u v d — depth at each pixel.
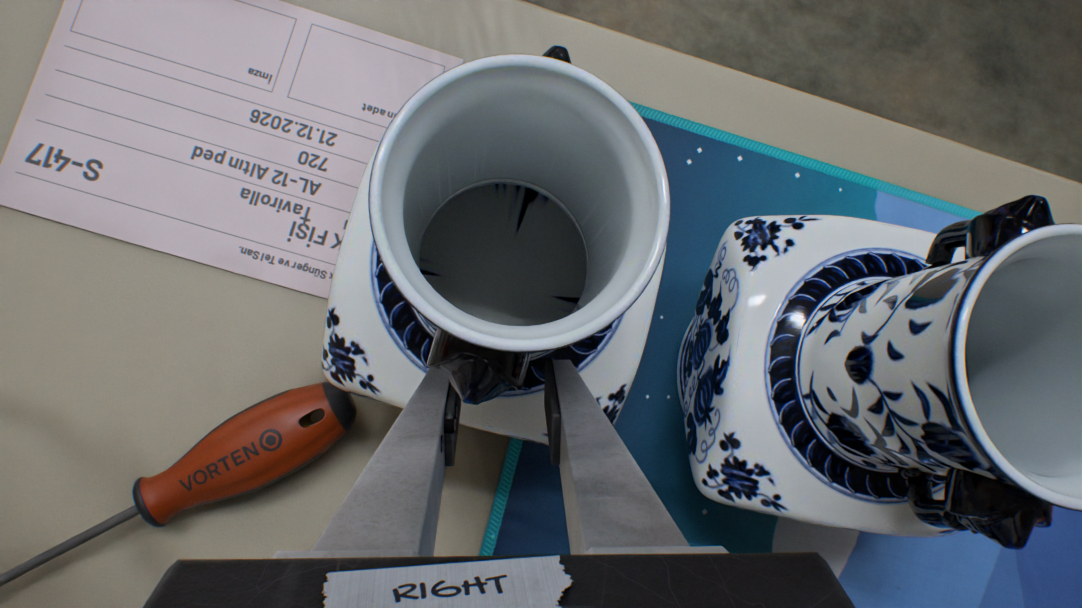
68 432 0.278
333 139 0.300
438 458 0.159
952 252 0.214
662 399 0.302
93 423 0.279
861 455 0.221
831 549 0.303
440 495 0.164
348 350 0.221
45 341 0.280
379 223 0.148
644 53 0.321
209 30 0.300
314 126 0.300
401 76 0.306
